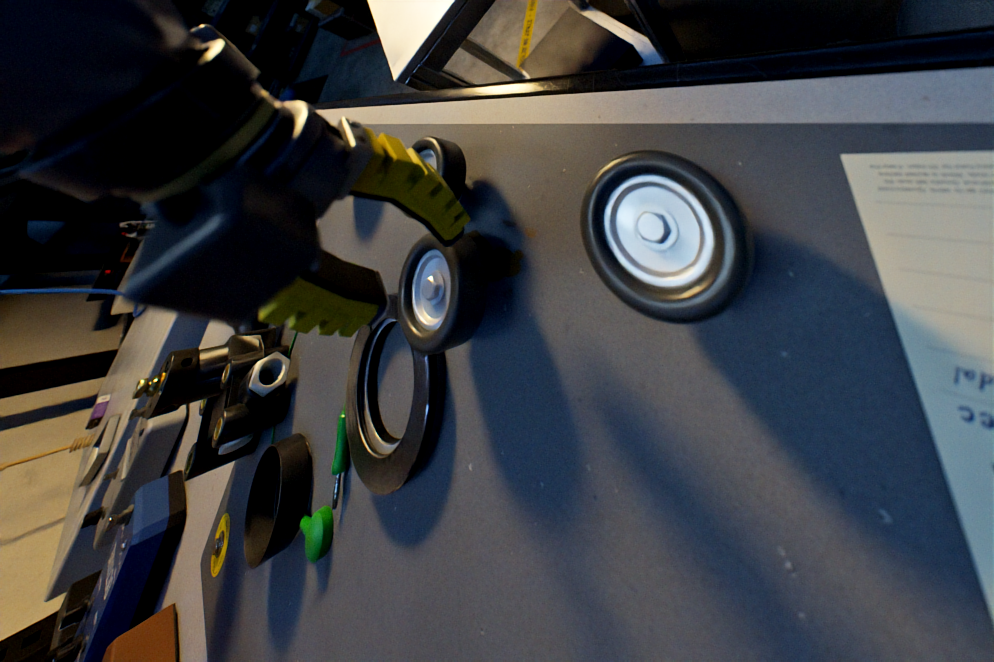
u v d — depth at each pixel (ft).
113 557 1.064
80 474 1.892
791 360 0.349
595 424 0.442
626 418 0.423
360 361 0.745
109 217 6.442
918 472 0.279
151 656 0.837
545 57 3.124
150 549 1.035
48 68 0.179
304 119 0.312
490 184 0.739
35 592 1.658
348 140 0.350
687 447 0.376
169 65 0.226
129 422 1.664
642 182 0.401
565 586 0.401
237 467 1.006
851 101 0.397
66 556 1.494
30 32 0.171
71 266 4.319
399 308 0.580
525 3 4.993
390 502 0.606
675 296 0.324
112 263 4.121
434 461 0.578
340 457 0.700
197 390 0.910
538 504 0.451
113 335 3.647
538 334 0.539
